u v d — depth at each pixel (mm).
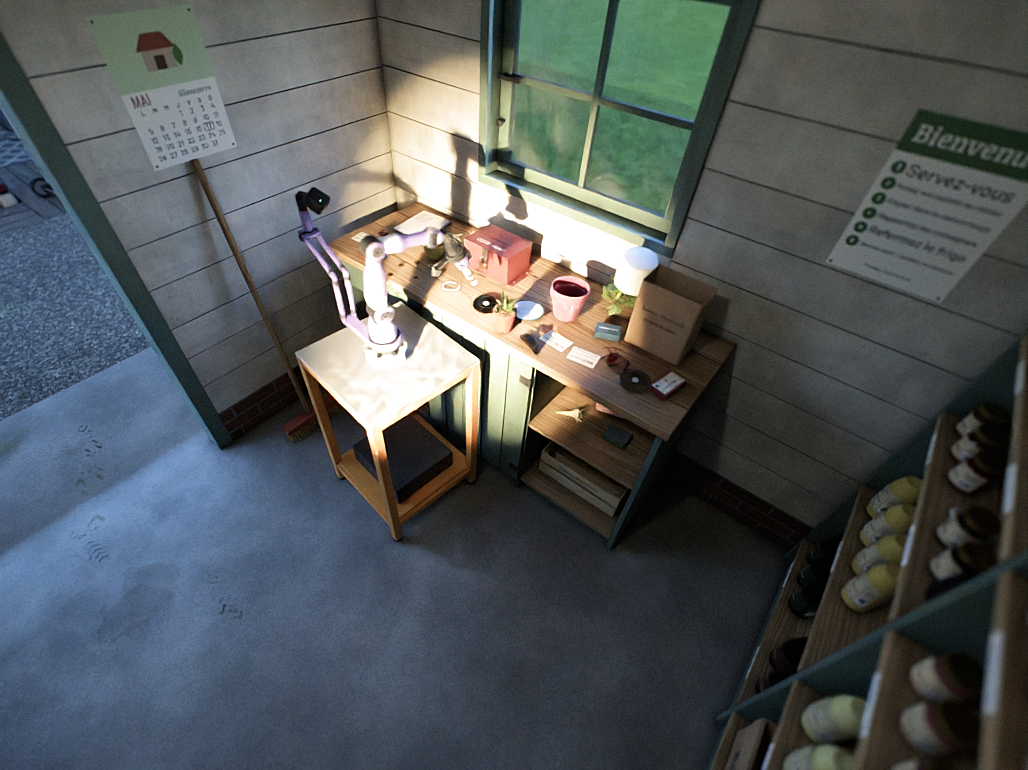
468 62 1859
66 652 1830
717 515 2338
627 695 1812
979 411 1333
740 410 1970
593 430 2020
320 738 1685
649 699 1807
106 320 3104
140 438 2498
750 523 2281
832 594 1475
